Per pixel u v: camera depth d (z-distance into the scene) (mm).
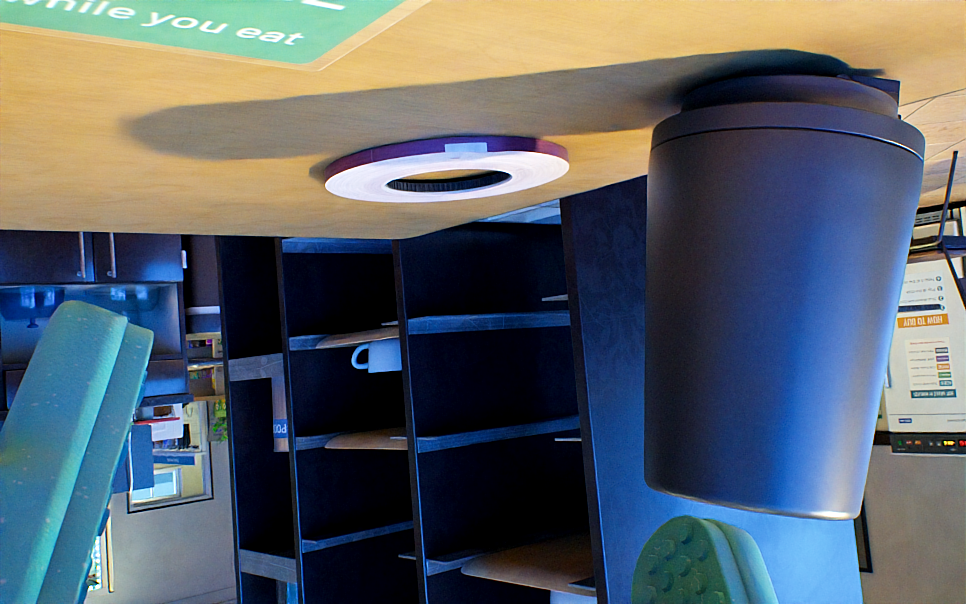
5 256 2976
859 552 7733
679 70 304
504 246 1438
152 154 354
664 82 315
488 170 431
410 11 205
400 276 1314
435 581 1294
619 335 1089
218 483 11137
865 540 7678
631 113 352
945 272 6477
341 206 492
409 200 456
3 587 81
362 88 293
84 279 3117
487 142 365
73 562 87
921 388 6614
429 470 1307
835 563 1312
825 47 294
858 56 307
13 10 187
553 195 513
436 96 308
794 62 307
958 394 6431
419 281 1329
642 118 361
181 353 3315
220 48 217
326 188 412
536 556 1260
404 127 343
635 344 1105
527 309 1455
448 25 246
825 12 263
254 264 1778
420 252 1336
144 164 368
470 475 1351
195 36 208
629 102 336
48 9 188
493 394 1394
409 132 351
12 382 2951
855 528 7752
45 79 263
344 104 308
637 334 1109
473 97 312
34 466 91
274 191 439
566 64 286
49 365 101
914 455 7391
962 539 7139
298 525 1541
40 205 430
